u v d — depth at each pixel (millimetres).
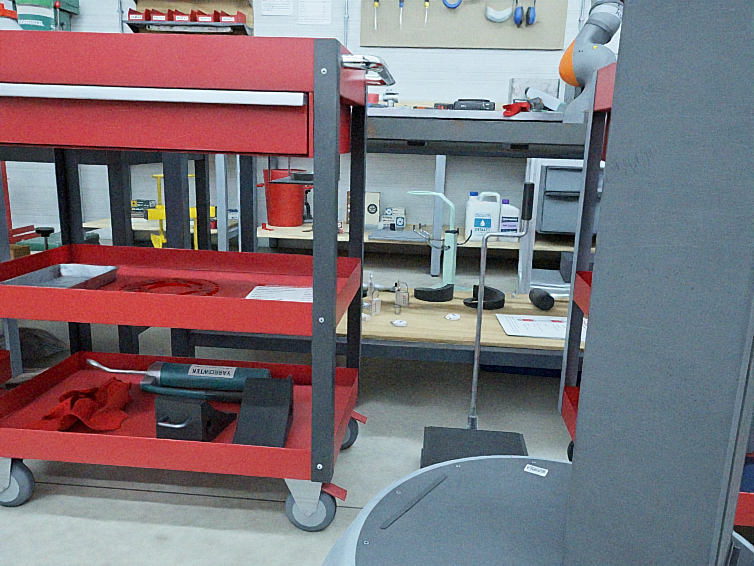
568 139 1579
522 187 4033
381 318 1919
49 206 4373
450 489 905
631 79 491
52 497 1313
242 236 2344
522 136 1588
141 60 1018
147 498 1318
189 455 1171
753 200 458
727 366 486
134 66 1021
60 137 1058
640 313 516
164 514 1265
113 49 1019
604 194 518
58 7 3716
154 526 1226
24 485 1255
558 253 4095
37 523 1227
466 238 3537
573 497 579
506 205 3495
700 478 511
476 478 937
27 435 1195
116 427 1312
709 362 493
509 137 1592
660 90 481
